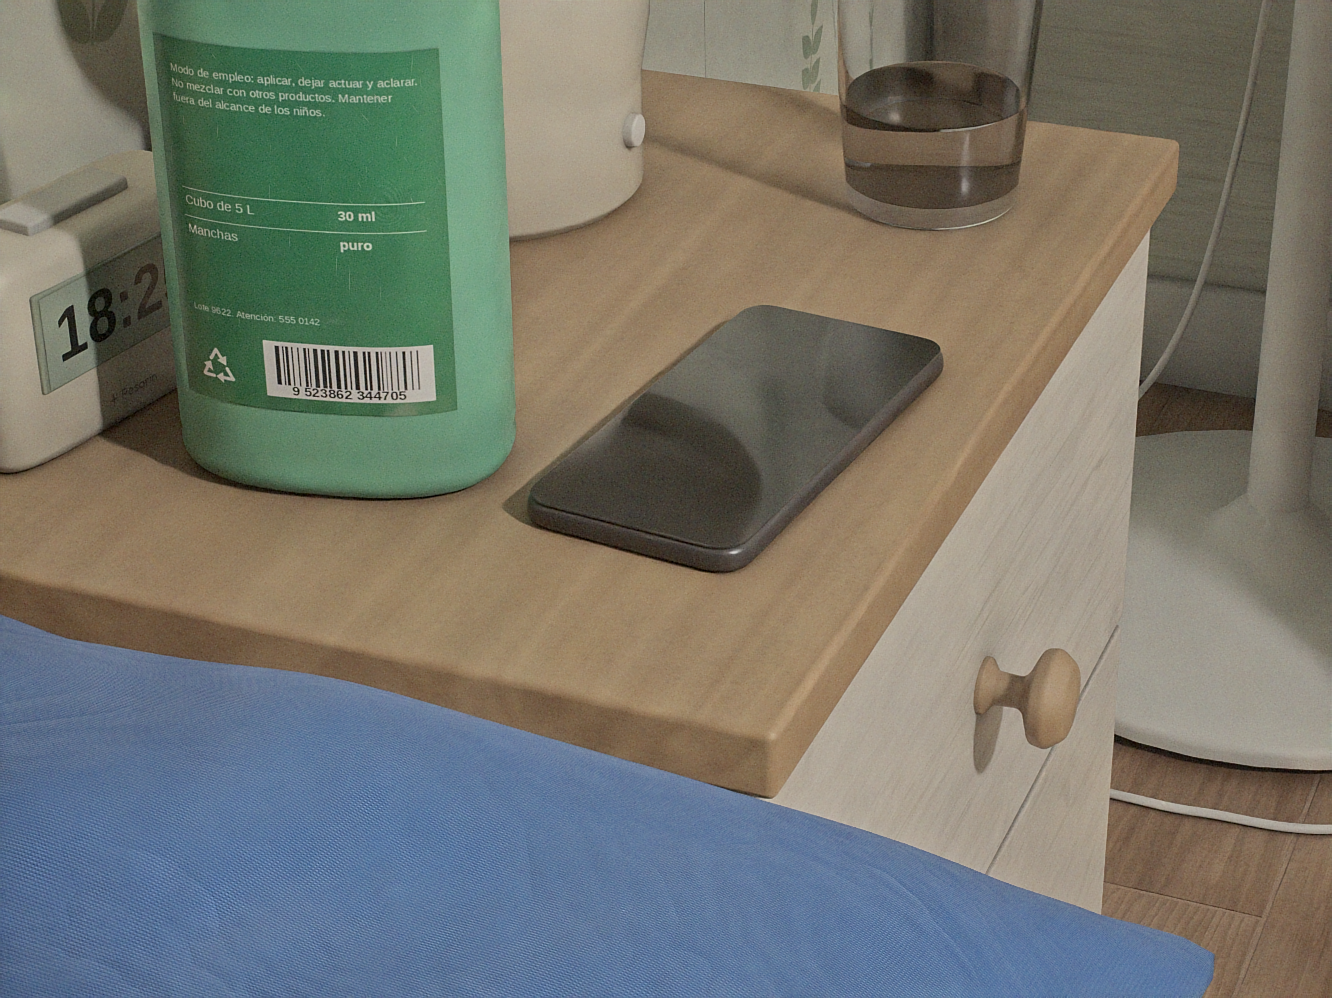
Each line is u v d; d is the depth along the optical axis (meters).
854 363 0.914
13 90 1.031
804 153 1.089
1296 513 1.784
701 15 1.646
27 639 0.616
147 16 0.802
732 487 0.844
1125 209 1.038
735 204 1.048
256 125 0.801
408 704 0.578
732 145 1.097
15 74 1.030
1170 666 1.720
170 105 0.809
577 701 0.767
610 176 1.029
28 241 0.862
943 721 0.939
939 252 1.008
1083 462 1.068
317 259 0.818
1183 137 2.022
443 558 0.829
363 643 0.790
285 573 0.823
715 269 0.999
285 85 0.793
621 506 0.835
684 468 0.855
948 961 0.539
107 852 0.508
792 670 0.774
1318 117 1.657
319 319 0.827
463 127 0.804
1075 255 1.004
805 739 0.772
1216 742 1.665
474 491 0.863
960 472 0.875
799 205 1.046
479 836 0.533
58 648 0.603
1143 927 0.596
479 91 0.804
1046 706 0.956
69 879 0.503
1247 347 2.065
